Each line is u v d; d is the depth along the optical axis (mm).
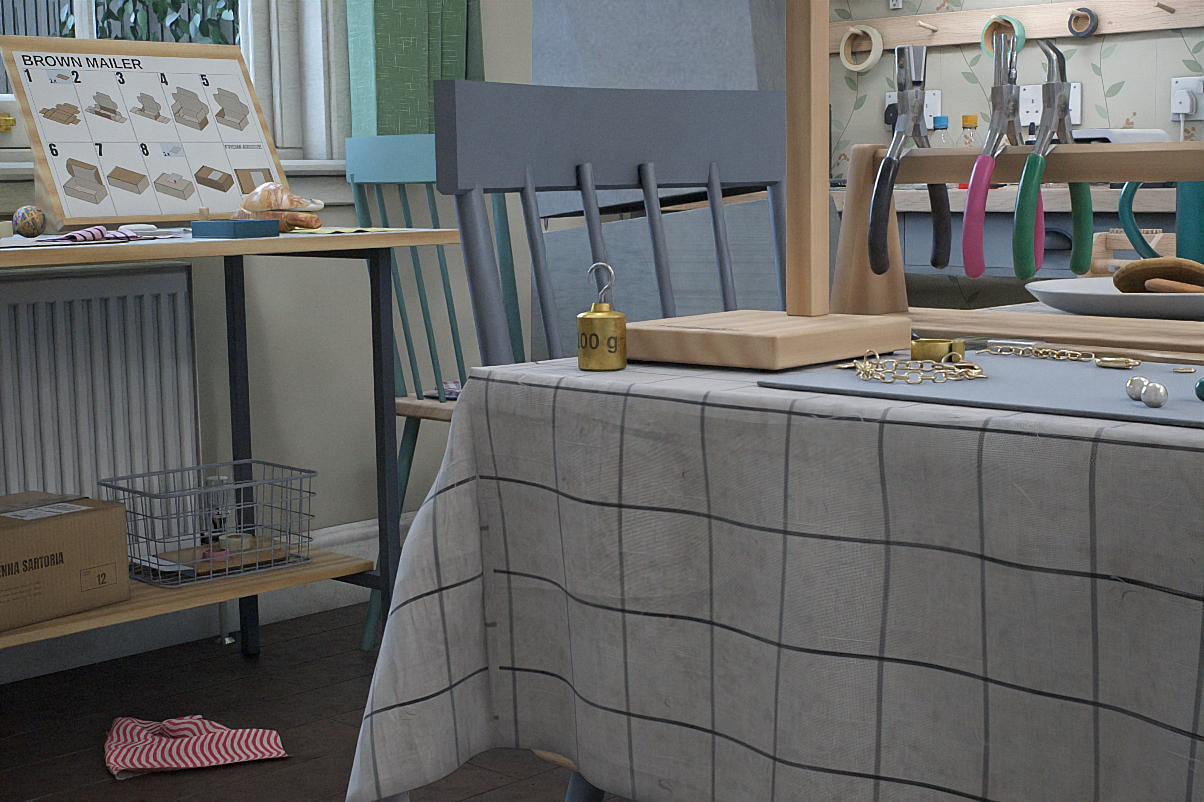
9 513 2642
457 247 3755
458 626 861
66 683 3077
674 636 788
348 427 3588
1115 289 1138
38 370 3000
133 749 2642
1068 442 642
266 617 3460
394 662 849
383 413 2895
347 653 3240
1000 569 667
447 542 858
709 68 2644
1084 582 645
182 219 2903
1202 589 608
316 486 3543
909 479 691
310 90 3509
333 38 3473
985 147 941
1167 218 3113
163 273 3152
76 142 2848
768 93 1532
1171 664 620
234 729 2804
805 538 724
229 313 3165
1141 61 3710
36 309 2986
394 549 2931
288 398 3479
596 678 819
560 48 2744
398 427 3680
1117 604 639
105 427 3093
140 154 2919
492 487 868
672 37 2666
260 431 3438
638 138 1468
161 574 2916
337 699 2955
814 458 720
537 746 880
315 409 3527
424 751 842
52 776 2597
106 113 2909
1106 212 3201
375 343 2890
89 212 2810
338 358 3557
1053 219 3266
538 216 1363
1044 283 1121
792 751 730
